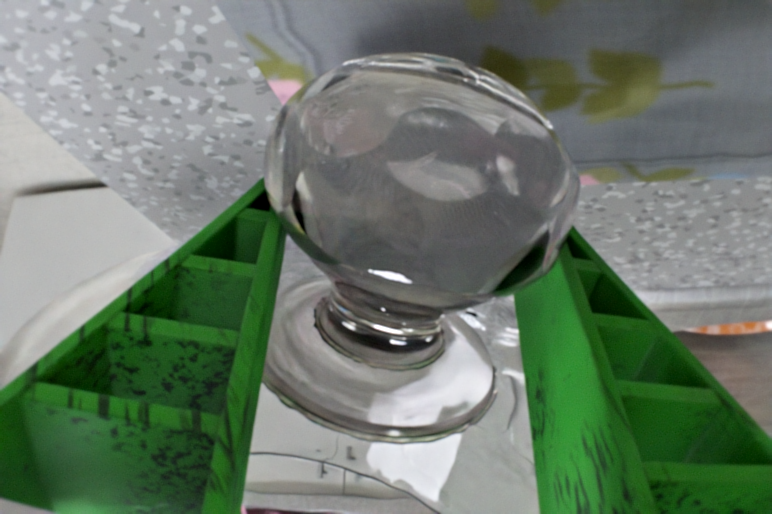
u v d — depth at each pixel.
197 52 0.134
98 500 0.090
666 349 0.109
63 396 0.079
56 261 2.119
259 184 0.125
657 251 0.209
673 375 0.108
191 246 0.107
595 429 0.097
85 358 0.088
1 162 2.135
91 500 0.090
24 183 2.269
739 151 0.153
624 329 0.110
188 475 0.085
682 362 0.106
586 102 0.141
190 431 0.080
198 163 0.174
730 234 0.195
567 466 0.104
